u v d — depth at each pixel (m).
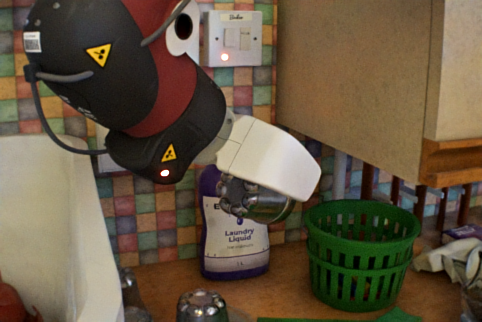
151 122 0.352
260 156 0.409
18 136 0.596
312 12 0.642
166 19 0.323
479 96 0.455
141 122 0.348
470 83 0.446
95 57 0.283
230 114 0.451
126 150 0.378
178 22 0.361
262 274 0.755
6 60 0.620
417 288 0.703
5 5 0.599
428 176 0.463
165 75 0.330
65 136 0.593
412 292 0.692
